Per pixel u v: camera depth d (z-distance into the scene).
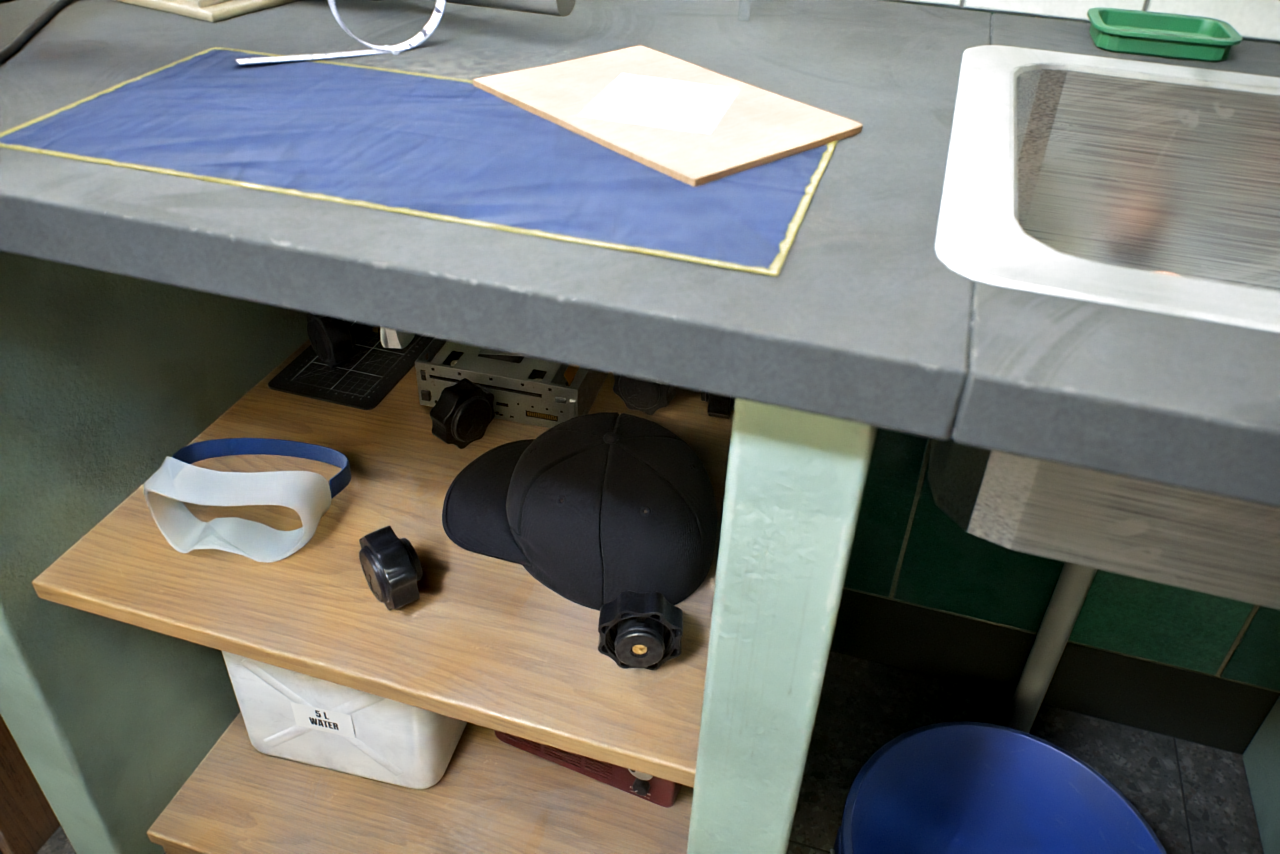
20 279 0.774
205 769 1.128
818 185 0.539
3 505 0.801
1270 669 1.180
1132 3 0.839
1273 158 0.732
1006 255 0.472
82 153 0.535
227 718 1.170
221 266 0.477
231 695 1.169
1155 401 0.378
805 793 1.197
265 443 0.985
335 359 1.091
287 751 1.119
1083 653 1.251
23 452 0.810
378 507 0.936
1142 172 0.764
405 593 0.807
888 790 0.979
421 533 0.909
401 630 0.814
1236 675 1.199
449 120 0.595
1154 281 0.455
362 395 1.078
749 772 0.639
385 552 0.795
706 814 0.679
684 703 0.765
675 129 0.587
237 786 1.112
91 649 0.930
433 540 0.902
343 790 1.112
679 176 0.531
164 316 0.935
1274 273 0.776
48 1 0.786
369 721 1.048
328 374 1.109
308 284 0.467
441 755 1.099
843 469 0.484
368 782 1.122
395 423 1.044
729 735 0.625
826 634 0.551
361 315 0.468
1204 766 1.248
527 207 0.499
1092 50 0.783
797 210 0.507
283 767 1.133
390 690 0.773
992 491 0.552
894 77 0.705
